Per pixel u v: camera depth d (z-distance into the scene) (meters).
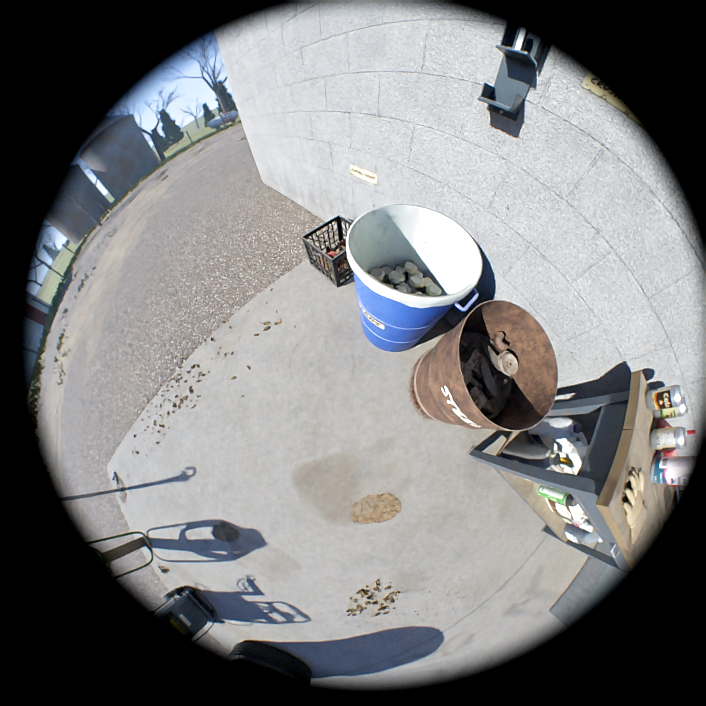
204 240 1.558
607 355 0.410
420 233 0.773
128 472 0.686
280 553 0.682
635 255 0.196
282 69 0.404
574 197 0.272
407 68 0.258
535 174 0.320
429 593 0.576
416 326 0.724
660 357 0.200
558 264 0.446
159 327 1.186
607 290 0.327
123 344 1.111
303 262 1.373
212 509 0.739
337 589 0.599
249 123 1.040
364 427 0.992
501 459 0.669
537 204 0.382
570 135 0.160
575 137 0.154
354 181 0.931
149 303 1.281
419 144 0.515
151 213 2.151
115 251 1.814
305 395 1.043
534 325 0.630
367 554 0.715
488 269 0.722
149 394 0.975
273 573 0.611
